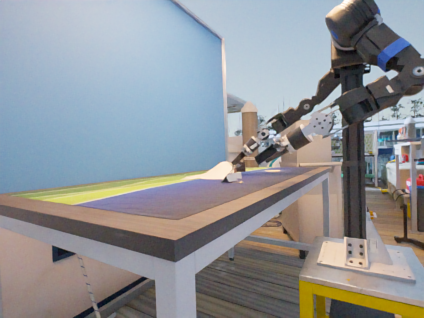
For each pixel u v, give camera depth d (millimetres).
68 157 869
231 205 422
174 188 682
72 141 882
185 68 1455
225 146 1855
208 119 1663
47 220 408
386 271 658
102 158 982
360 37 576
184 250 267
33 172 776
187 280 286
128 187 747
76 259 1415
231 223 362
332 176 1810
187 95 1467
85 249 366
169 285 275
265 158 672
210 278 1581
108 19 1017
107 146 1002
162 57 1289
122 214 382
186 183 803
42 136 800
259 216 486
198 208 404
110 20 1025
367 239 720
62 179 851
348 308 853
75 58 897
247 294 1384
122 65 1072
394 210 3197
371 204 3610
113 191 663
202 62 1613
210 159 1675
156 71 1249
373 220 2770
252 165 3289
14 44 740
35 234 458
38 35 795
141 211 396
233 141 4406
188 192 594
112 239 312
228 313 1221
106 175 996
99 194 614
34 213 433
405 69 514
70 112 878
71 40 885
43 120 803
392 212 3097
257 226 476
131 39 1117
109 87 1015
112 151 1022
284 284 1474
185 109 1448
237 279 1555
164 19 1307
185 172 1423
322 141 1814
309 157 1823
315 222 1826
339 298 628
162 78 1286
